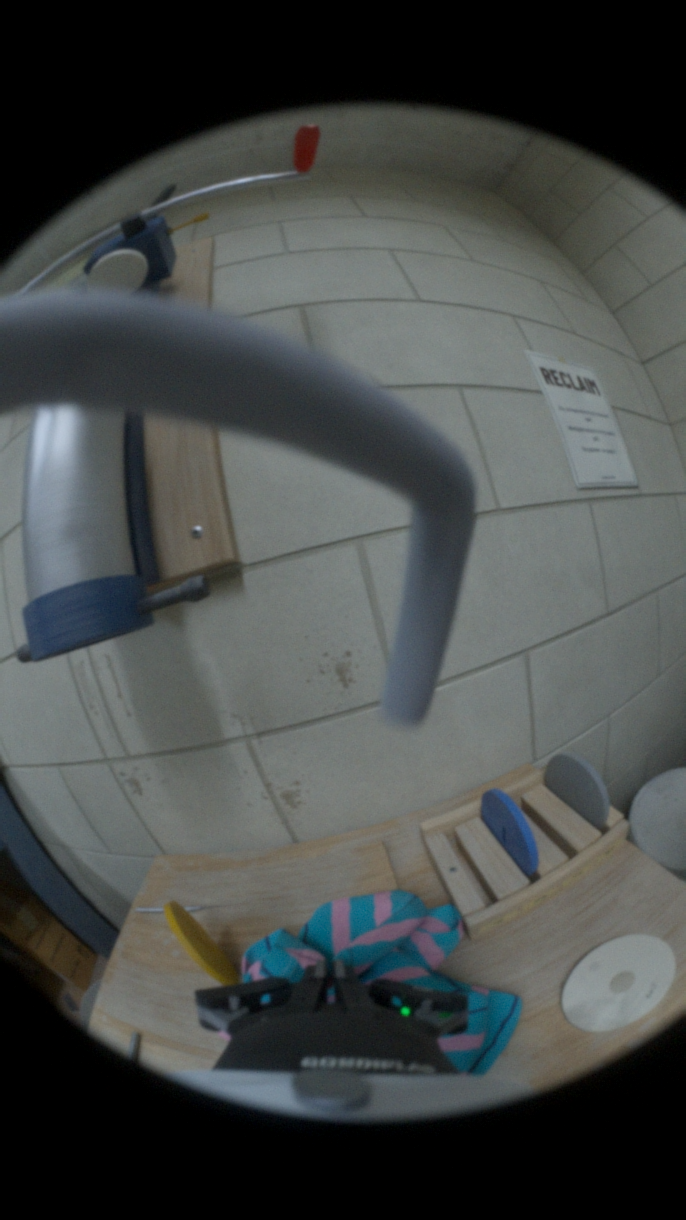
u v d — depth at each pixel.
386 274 0.328
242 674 0.346
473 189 0.315
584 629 0.434
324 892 0.258
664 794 0.396
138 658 0.320
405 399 0.355
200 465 0.286
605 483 0.424
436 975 0.127
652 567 0.466
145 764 0.327
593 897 0.160
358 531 0.359
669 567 0.482
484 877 0.209
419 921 0.180
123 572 0.186
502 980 0.113
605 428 0.421
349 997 0.063
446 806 0.383
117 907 0.313
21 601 0.268
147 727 0.326
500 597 0.398
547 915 0.166
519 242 0.364
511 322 0.375
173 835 0.339
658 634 0.488
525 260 0.371
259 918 0.218
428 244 0.331
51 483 0.127
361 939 0.145
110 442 0.169
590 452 0.415
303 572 0.351
